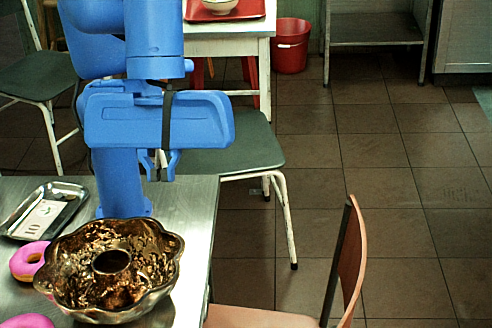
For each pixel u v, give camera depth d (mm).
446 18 3270
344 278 1375
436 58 3383
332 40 3473
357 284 1133
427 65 3689
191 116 840
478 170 2862
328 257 2427
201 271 1294
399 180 2822
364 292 2268
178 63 833
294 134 3180
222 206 2716
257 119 2408
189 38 2362
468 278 2306
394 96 3468
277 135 3179
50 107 3249
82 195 1520
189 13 2490
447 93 3473
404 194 2736
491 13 3252
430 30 3478
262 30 2338
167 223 1427
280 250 2470
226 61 3926
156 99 830
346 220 1362
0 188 1565
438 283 2291
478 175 2830
